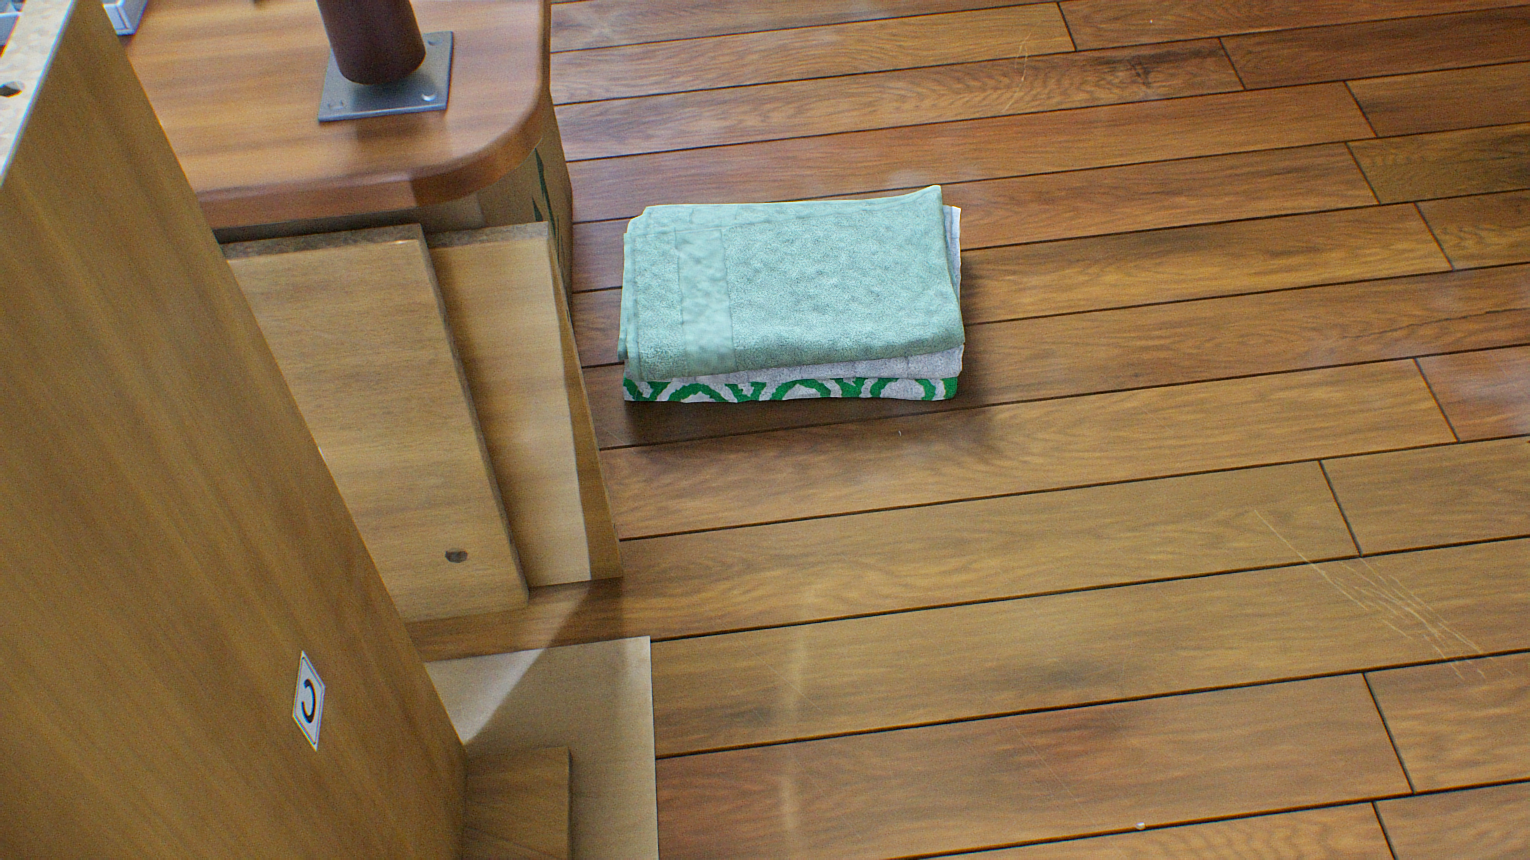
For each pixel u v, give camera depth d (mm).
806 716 870
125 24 705
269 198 629
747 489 987
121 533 419
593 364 1071
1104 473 983
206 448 491
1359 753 839
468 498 852
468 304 773
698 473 998
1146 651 890
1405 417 1005
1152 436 1003
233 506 510
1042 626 905
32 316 380
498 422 835
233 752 485
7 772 344
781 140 1238
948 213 1105
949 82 1282
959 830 818
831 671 890
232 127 656
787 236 1087
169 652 442
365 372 777
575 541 912
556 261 772
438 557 884
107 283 428
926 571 936
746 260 1071
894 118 1252
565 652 903
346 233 730
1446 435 993
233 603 499
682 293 1051
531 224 758
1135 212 1158
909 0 1370
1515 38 1291
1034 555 941
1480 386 1021
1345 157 1192
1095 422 1014
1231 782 830
